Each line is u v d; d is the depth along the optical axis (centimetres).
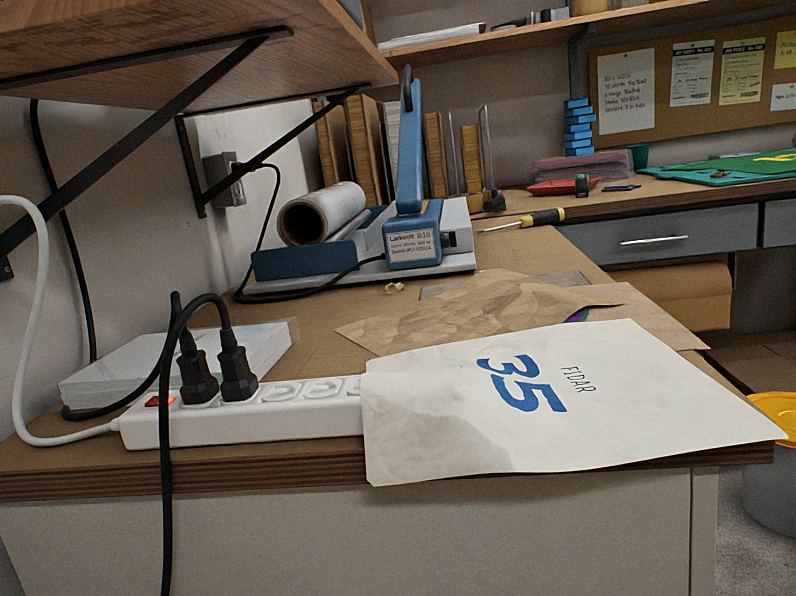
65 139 63.4
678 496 37.8
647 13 157.5
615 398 40.0
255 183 121.2
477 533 40.7
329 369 53.8
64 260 61.2
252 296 89.6
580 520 39.3
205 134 99.3
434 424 37.1
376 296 78.3
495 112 202.8
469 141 159.2
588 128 176.7
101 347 65.7
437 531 41.0
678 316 144.2
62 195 49.0
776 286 209.9
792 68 183.1
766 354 176.2
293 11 38.2
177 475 41.1
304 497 41.5
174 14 34.8
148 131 46.3
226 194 98.2
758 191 129.6
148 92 62.6
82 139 66.3
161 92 64.0
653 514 38.4
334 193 105.9
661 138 194.4
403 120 104.4
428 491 40.1
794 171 128.9
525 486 39.0
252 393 42.0
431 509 40.5
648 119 193.0
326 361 56.0
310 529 42.4
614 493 38.3
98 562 46.1
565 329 53.2
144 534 44.6
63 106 63.6
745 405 36.5
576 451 34.8
